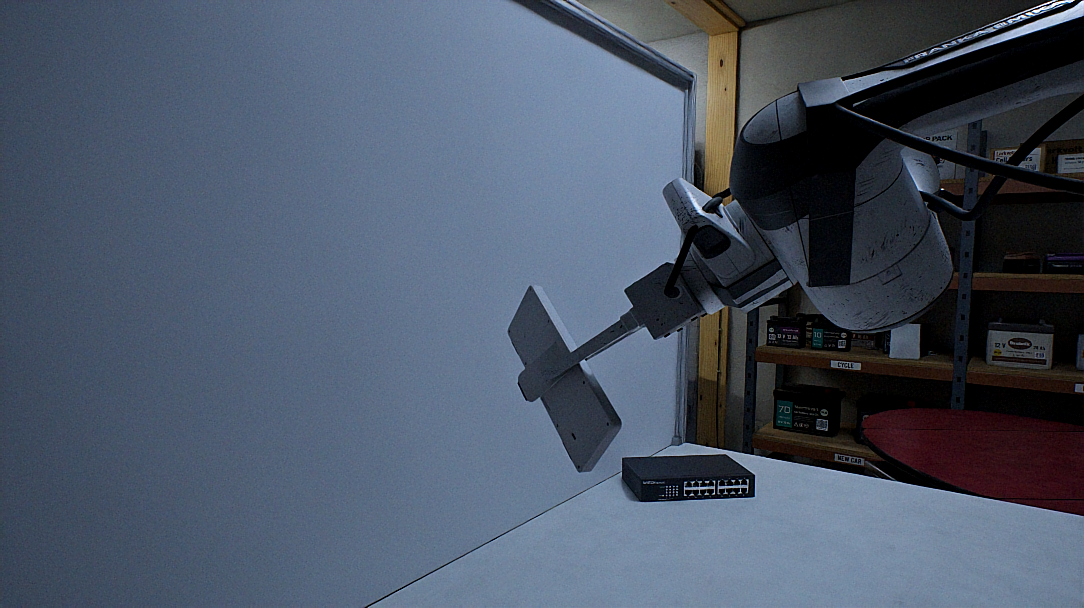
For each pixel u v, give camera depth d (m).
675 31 3.399
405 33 0.805
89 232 0.541
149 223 0.578
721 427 3.434
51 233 0.519
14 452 0.507
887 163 0.389
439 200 0.868
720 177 3.368
